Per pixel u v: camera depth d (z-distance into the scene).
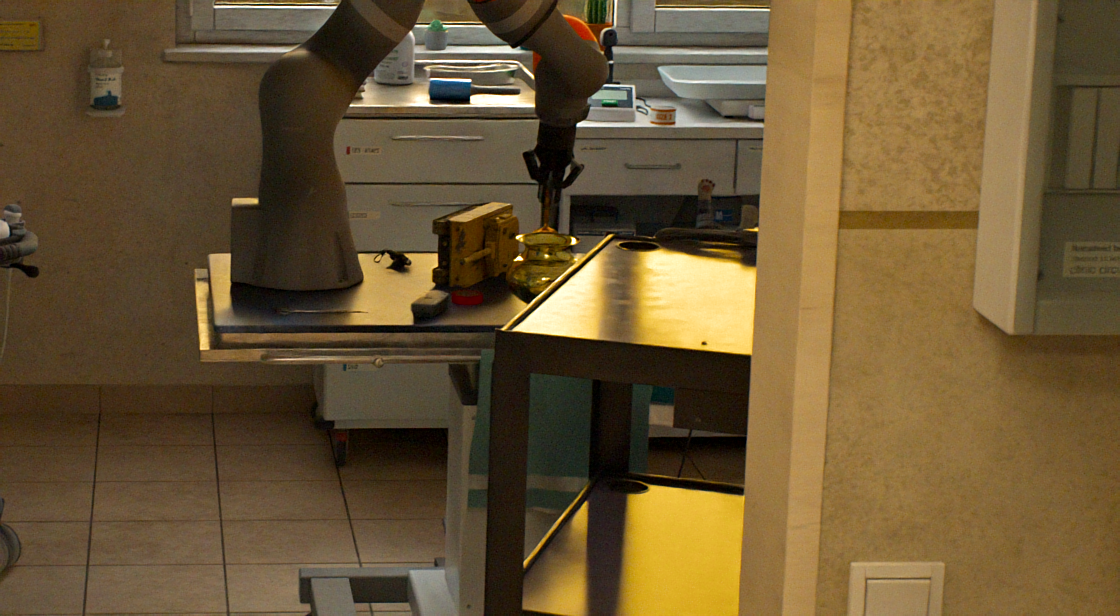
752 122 6.109
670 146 6.055
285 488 5.982
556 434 4.452
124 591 5.273
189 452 6.261
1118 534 2.178
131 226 6.500
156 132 6.450
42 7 6.362
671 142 6.053
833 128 2.080
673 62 6.450
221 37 6.501
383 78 6.273
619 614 3.300
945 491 2.159
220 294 4.679
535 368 3.208
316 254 4.716
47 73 6.399
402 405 6.097
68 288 6.526
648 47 6.546
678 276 3.562
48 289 6.523
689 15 6.540
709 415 3.195
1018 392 2.144
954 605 2.183
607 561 3.504
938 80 2.080
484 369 4.419
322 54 4.729
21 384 6.573
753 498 2.275
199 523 5.717
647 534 3.621
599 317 3.316
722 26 6.552
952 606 2.183
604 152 6.049
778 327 2.183
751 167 6.079
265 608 5.183
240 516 5.771
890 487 2.156
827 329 2.117
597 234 6.164
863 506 2.158
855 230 2.103
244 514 5.785
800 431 2.136
